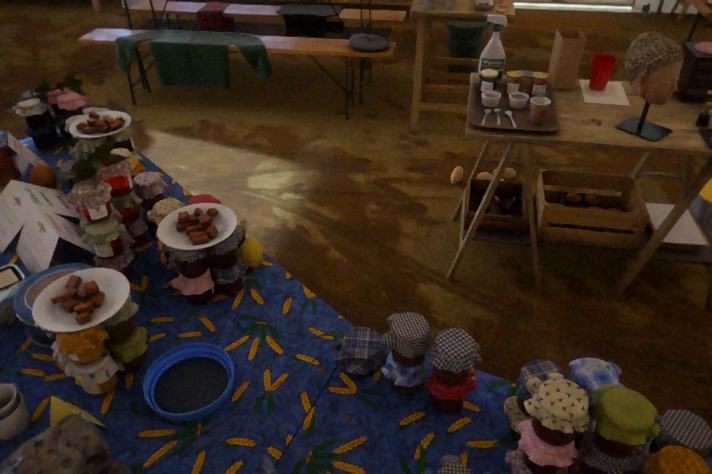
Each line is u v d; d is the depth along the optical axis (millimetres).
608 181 2472
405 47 5004
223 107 4059
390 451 1029
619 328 2279
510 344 2222
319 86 4334
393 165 3354
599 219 2261
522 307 2385
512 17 3181
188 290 1293
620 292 2370
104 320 1049
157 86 4395
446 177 3234
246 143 3611
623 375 2092
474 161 3374
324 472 998
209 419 1090
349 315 2366
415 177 3240
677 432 854
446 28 5413
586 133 2010
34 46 5216
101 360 1101
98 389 1119
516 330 2281
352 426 1072
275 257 2683
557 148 3482
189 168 3371
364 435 1056
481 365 2142
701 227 2635
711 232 2611
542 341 2232
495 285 2498
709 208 2568
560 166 3308
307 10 4303
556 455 862
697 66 2118
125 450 1040
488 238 2415
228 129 3776
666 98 1902
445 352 989
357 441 1046
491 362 2152
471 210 2564
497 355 2179
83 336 1048
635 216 2221
